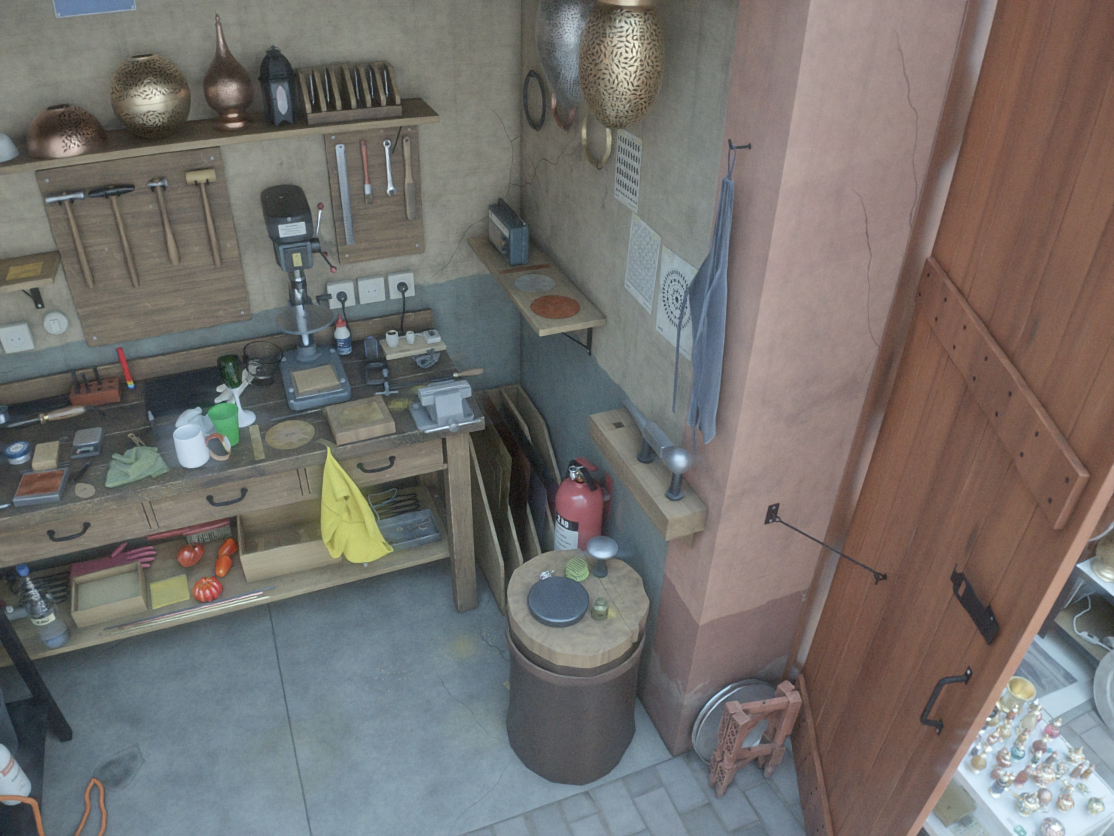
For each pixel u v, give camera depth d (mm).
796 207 1479
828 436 1887
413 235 2643
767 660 2360
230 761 2396
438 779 2384
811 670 2333
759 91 1434
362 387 2534
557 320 2253
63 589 2604
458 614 2913
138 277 2367
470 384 3077
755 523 1961
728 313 1688
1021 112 1280
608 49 1507
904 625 1675
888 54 1370
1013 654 1228
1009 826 1610
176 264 2355
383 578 3042
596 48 1519
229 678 2644
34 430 2301
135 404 2424
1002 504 1299
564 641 2078
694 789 2380
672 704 2388
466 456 2530
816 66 1330
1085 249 1091
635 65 1518
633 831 2271
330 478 2279
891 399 1842
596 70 1539
